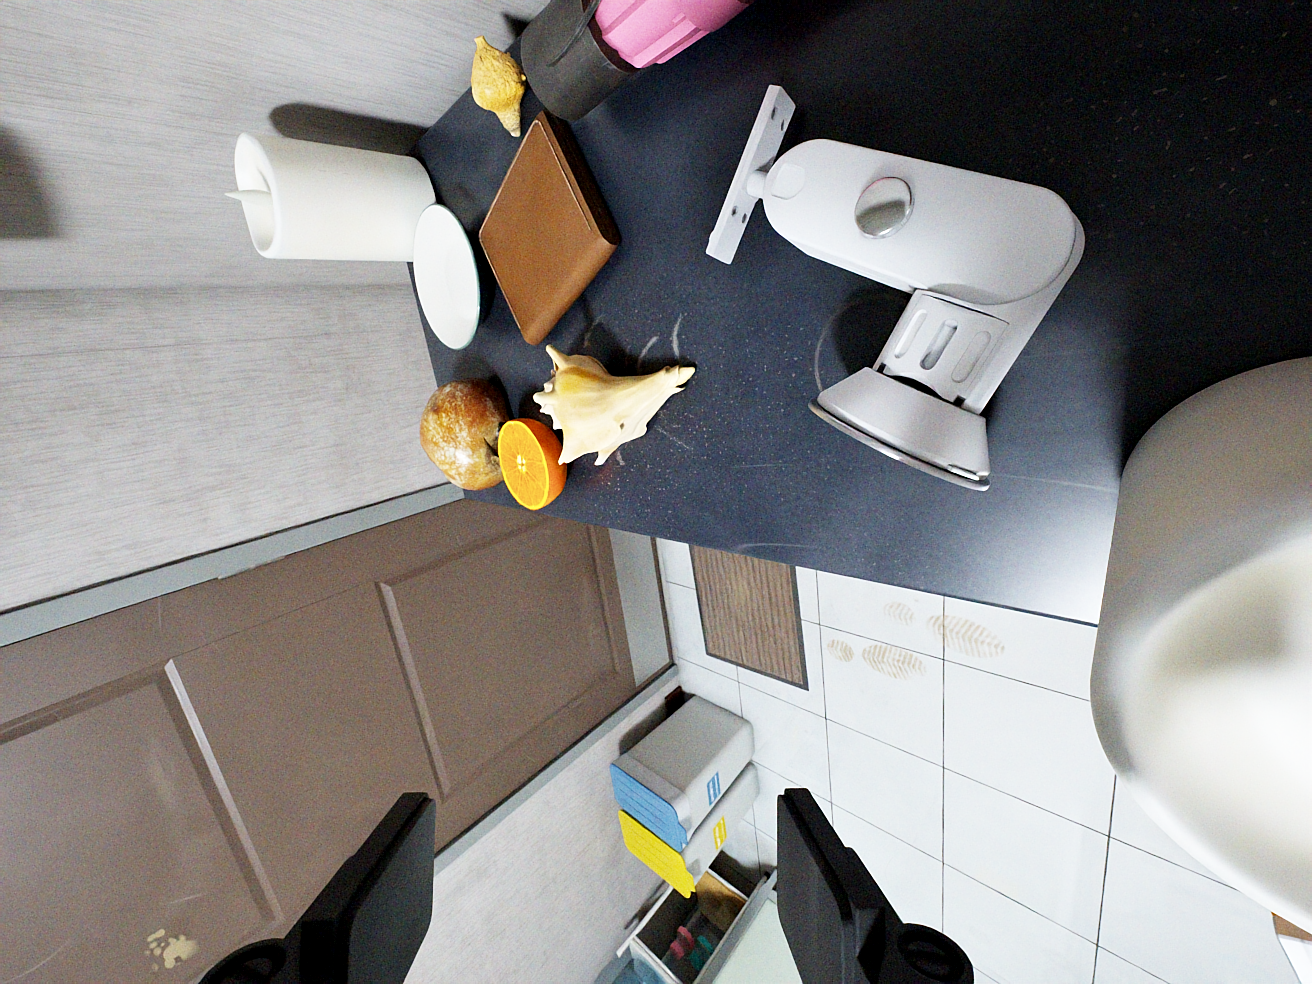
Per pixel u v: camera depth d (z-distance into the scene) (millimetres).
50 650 765
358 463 1047
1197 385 156
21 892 762
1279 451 87
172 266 719
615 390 303
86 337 766
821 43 200
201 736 901
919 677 1201
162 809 870
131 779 839
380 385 1066
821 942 95
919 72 181
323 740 1040
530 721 1406
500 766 1348
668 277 284
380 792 1129
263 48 316
